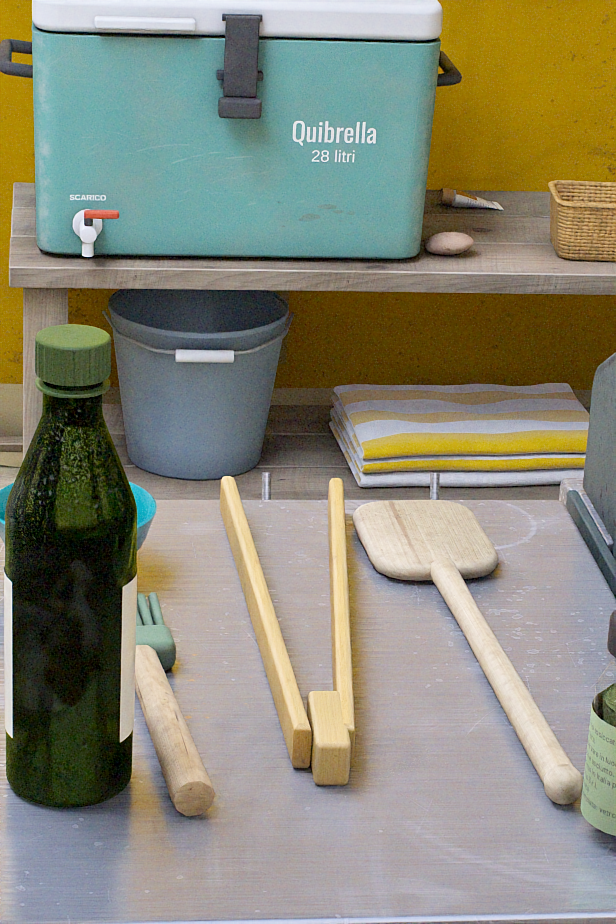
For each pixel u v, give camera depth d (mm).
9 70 3005
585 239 3128
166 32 2926
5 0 3358
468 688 1067
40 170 2992
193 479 3249
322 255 3069
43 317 3050
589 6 3459
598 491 1264
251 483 3253
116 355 3253
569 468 3305
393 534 1203
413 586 1170
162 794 963
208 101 2966
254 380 3210
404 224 3065
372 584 1170
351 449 3316
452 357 3652
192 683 1059
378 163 3025
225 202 3024
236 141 2992
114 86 2944
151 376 3185
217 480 3257
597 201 3221
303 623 1123
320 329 3605
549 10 3454
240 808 956
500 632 1125
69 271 3006
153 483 3235
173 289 3364
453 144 3518
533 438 3275
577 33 3473
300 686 1061
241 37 2915
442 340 3639
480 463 3265
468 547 1192
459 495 3249
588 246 3132
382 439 3250
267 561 1190
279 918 881
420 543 1194
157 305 3358
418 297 3606
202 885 899
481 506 1273
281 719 1017
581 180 3563
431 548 1189
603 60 3493
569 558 1212
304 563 1190
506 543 1227
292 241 3056
